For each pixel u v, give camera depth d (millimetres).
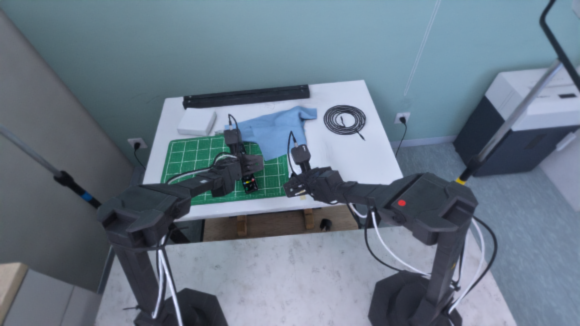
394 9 1183
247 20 1165
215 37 1211
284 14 1159
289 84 1445
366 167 973
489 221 1601
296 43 1267
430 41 1319
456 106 1684
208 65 1316
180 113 1184
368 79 1464
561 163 1661
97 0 1056
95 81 1331
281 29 1209
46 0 1041
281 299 709
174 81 1370
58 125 1263
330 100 1190
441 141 1941
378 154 1005
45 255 1131
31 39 1149
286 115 1096
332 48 1303
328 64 1370
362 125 1094
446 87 1556
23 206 1058
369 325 666
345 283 725
